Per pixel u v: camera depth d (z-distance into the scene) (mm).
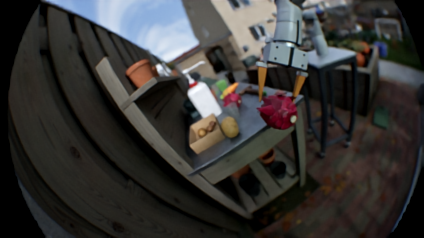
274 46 230
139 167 312
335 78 1010
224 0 5215
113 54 456
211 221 439
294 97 287
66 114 149
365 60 707
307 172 870
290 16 188
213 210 538
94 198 118
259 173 942
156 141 360
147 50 1261
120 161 253
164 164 475
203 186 476
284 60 240
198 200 493
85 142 187
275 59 241
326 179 688
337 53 477
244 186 800
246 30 6173
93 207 103
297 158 628
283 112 258
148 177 321
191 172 430
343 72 848
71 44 161
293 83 1884
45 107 73
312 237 390
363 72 583
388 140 349
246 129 483
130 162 288
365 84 613
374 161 407
